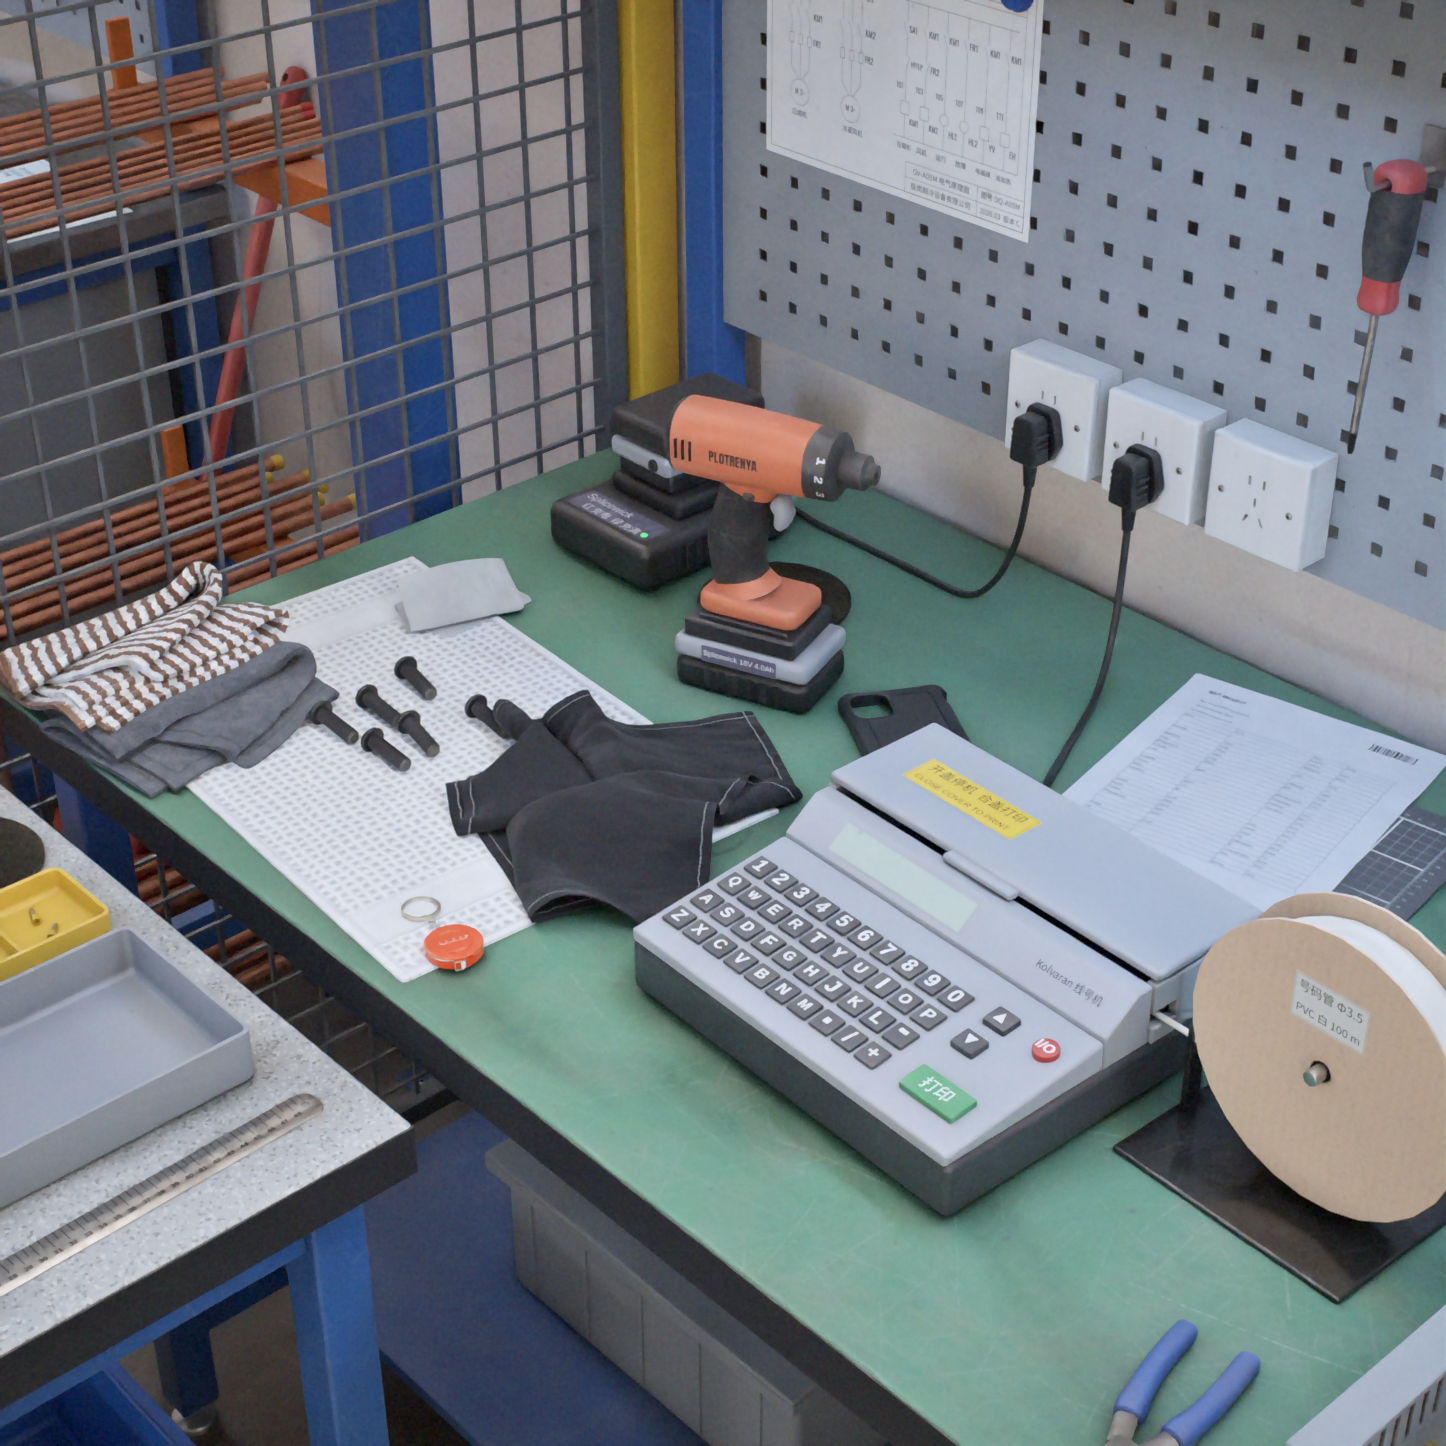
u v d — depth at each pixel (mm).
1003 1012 1487
